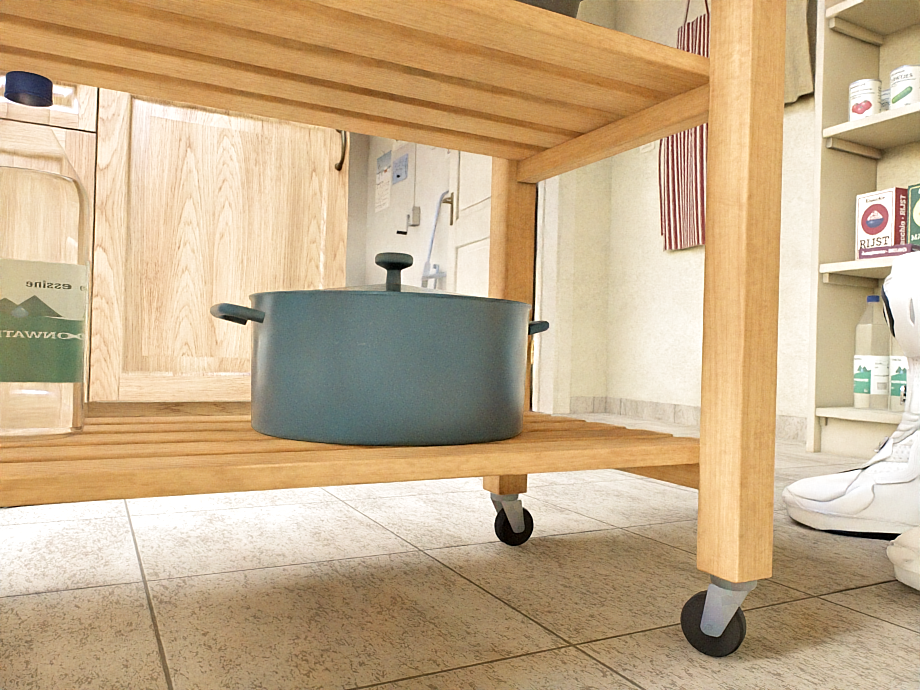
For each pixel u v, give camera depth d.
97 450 0.464
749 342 0.556
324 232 1.886
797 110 2.261
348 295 0.515
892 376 1.793
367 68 0.599
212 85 0.665
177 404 1.776
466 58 0.573
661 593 0.733
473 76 0.610
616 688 0.520
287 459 0.450
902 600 0.733
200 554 0.823
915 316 0.975
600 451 0.545
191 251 1.734
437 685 0.517
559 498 1.203
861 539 0.982
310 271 1.872
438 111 0.701
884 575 0.818
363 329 0.514
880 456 1.017
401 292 0.513
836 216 1.943
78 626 0.605
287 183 1.840
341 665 0.545
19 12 0.515
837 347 1.948
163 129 1.703
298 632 0.606
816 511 1.016
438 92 0.650
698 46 2.566
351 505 1.103
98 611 0.640
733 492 0.556
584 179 2.991
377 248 5.521
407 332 0.516
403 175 5.087
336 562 0.807
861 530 0.988
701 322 2.589
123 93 1.662
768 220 0.565
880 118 1.773
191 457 0.447
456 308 0.528
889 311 1.010
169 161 1.710
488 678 0.531
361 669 0.539
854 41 1.973
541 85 0.626
